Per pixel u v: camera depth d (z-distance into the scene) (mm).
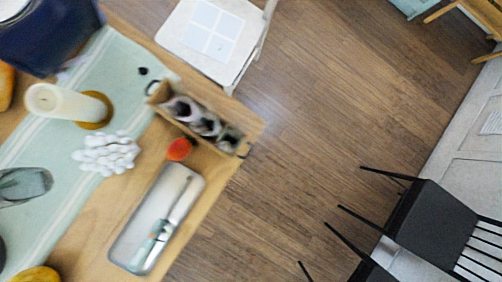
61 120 415
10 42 293
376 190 1334
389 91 1347
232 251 1209
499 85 1274
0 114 402
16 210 405
